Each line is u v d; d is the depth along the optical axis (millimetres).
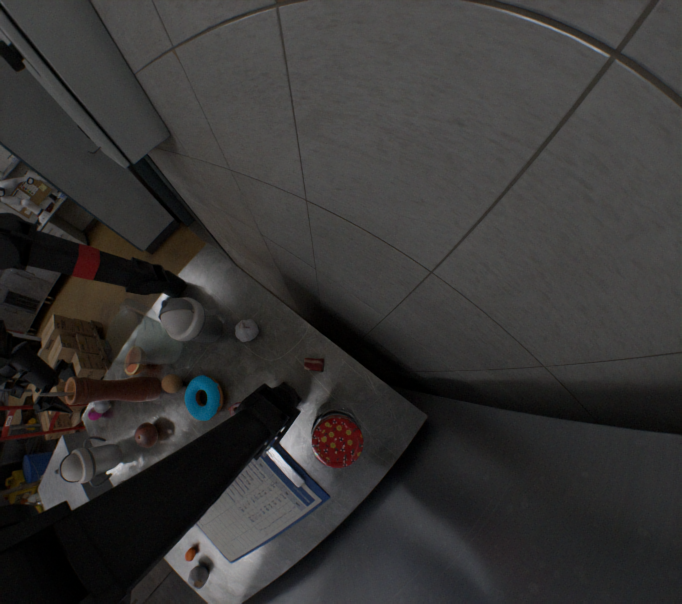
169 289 408
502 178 78
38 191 1234
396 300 299
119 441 342
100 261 242
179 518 73
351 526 266
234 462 138
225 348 396
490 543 88
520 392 211
